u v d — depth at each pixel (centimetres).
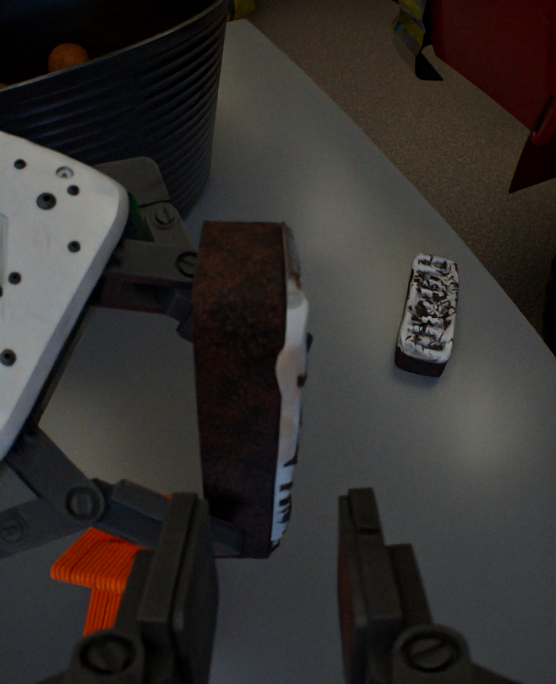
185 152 51.5
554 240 155.1
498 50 86.6
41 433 15.2
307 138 66.6
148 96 42.2
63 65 59.7
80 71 36.4
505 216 160.2
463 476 43.5
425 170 171.3
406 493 42.9
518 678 34.3
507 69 87.3
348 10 237.7
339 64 207.6
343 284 54.2
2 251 15.0
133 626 9.4
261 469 16.3
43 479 14.8
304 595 38.9
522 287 145.5
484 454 44.4
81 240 16.0
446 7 92.4
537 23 74.4
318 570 39.9
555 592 37.7
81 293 15.6
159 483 43.8
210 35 43.7
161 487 43.6
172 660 8.6
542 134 86.0
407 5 101.0
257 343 13.5
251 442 15.5
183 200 56.8
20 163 16.0
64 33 60.3
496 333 50.8
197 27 40.7
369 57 211.1
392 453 44.8
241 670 35.9
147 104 42.8
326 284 54.2
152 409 47.3
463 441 45.1
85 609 38.2
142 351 50.5
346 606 10.3
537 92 83.6
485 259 150.9
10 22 55.7
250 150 65.5
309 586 39.2
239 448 15.6
